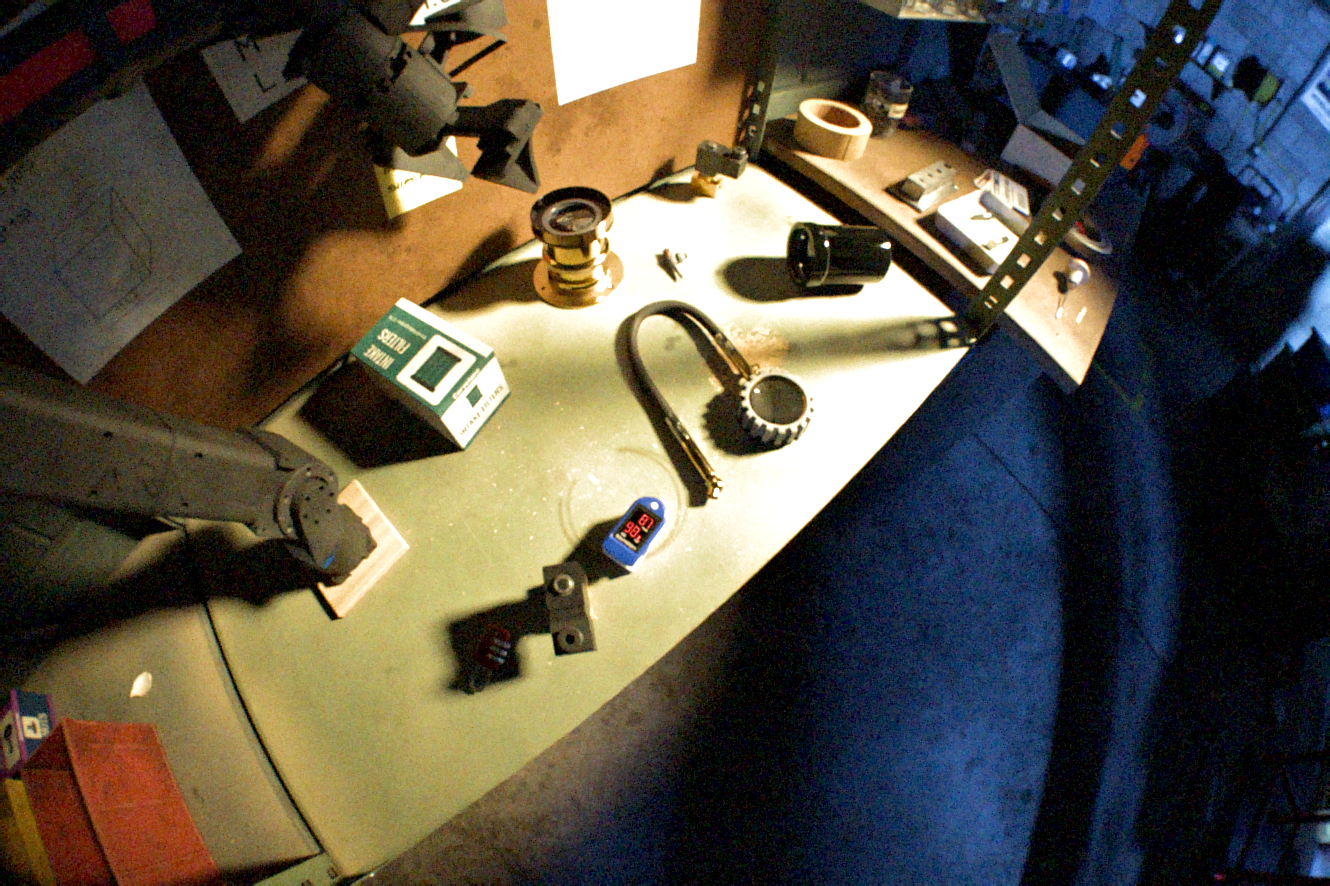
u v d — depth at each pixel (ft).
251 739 0.945
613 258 1.773
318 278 1.195
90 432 0.378
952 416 2.373
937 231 1.857
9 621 0.644
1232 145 4.635
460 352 1.269
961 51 2.768
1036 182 2.272
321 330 1.331
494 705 1.105
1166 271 7.203
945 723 3.449
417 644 1.151
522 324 1.626
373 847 0.878
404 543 1.240
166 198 0.662
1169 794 2.884
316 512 0.921
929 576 4.037
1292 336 5.239
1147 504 4.523
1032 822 2.971
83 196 0.466
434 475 1.366
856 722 3.461
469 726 1.073
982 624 3.848
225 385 1.145
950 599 3.947
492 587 1.241
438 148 0.921
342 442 1.387
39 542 0.736
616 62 1.339
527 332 1.612
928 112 2.493
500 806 3.001
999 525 4.292
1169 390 5.485
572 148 1.536
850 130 1.912
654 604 1.257
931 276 2.105
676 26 1.343
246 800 0.853
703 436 1.482
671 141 1.826
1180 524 4.427
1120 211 2.378
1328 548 2.389
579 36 1.172
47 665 0.800
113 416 0.424
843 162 2.028
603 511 1.359
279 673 1.051
